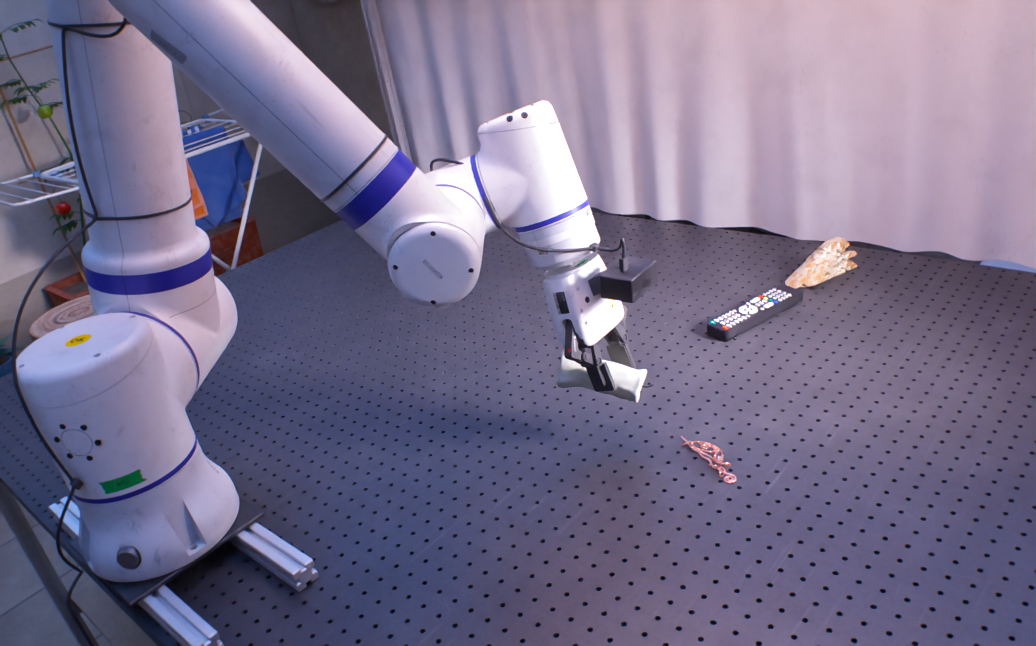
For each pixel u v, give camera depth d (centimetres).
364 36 388.5
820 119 150.0
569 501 102.7
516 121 95.5
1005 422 102.5
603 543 95.1
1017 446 98.0
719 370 124.4
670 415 115.9
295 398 137.5
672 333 137.2
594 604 87.2
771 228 168.1
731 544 91.8
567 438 114.9
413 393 132.7
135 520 94.7
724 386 120.3
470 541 99.1
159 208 99.2
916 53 134.4
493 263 177.0
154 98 94.5
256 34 78.1
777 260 155.8
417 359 143.0
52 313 237.0
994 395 107.9
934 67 134.1
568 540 96.5
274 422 131.5
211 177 295.4
